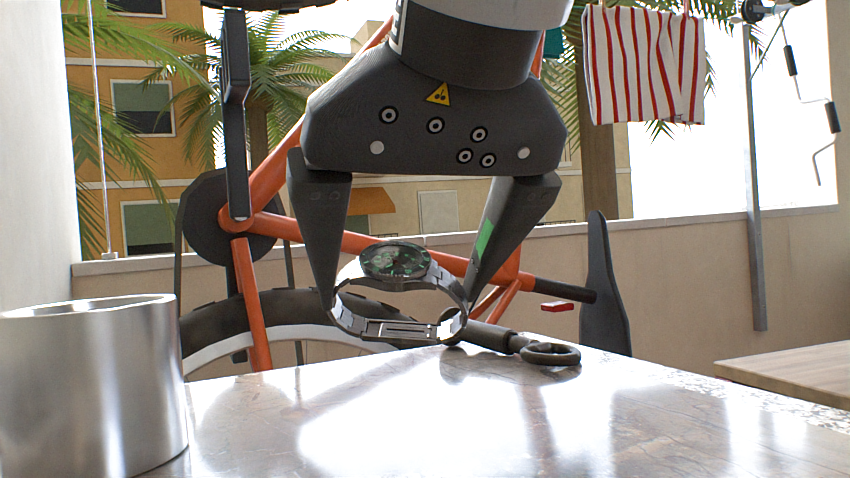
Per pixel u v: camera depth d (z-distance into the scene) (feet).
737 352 6.436
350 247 2.742
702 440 0.963
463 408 1.224
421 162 0.846
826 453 0.879
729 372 2.092
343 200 0.866
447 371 1.549
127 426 0.977
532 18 0.681
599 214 3.274
